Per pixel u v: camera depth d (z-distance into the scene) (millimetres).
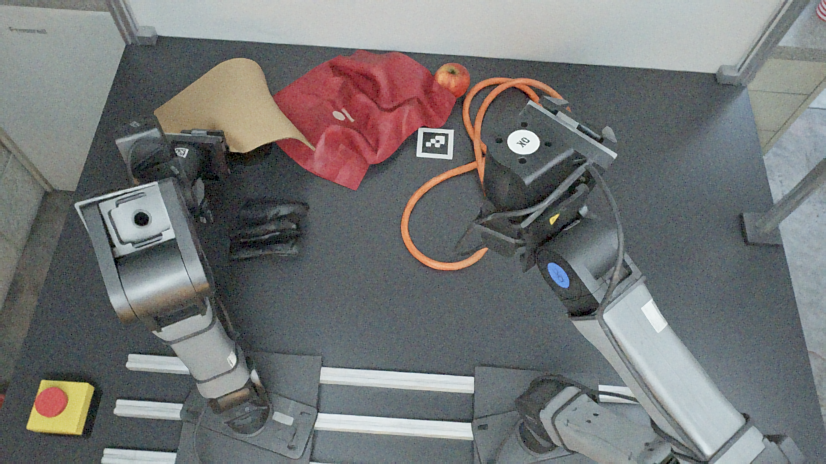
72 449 932
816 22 1365
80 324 1017
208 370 745
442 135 1206
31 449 930
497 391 964
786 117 1592
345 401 976
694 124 1237
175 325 642
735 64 1274
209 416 924
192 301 623
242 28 1266
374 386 985
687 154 1204
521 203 541
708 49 1243
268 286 1057
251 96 1104
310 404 946
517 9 1184
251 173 1155
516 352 1020
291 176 1155
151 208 646
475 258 1079
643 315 546
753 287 1084
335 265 1078
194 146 960
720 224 1138
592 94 1262
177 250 607
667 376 536
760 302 1072
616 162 1191
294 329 1025
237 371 776
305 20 1238
